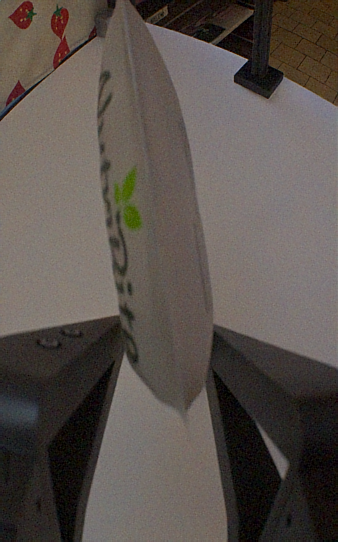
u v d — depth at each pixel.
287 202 0.381
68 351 0.071
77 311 0.344
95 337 0.086
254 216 0.376
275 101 0.462
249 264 0.351
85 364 0.076
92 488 0.271
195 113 0.458
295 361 0.077
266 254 0.354
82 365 0.073
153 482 0.270
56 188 0.419
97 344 0.085
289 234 0.363
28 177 0.434
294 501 0.050
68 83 0.523
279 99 0.464
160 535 0.250
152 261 0.061
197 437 0.284
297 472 0.051
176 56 0.529
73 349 0.073
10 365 0.056
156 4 0.808
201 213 0.383
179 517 0.256
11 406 0.050
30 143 0.465
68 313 0.344
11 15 0.432
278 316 0.324
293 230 0.364
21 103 0.516
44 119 0.486
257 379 0.072
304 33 2.257
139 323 0.070
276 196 0.386
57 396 0.059
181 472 0.272
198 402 0.297
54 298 0.353
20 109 0.508
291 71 2.006
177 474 0.272
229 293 0.339
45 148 0.455
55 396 0.058
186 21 1.015
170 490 0.266
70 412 0.067
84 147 0.447
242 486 0.082
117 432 0.291
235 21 1.297
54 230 0.391
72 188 0.416
